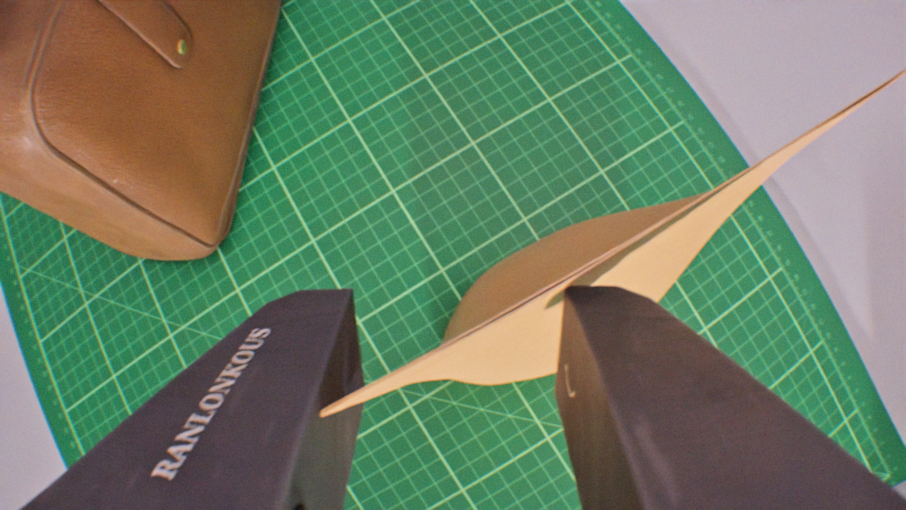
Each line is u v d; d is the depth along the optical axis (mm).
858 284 263
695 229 116
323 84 292
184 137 203
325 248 275
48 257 282
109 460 55
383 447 257
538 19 295
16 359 274
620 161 278
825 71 287
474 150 282
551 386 259
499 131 283
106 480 52
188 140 207
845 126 280
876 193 272
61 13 129
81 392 266
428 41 295
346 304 91
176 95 190
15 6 122
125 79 160
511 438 255
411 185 279
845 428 246
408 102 288
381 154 283
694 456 57
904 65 287
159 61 175
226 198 254
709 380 70
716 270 266
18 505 257
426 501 251
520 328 113
